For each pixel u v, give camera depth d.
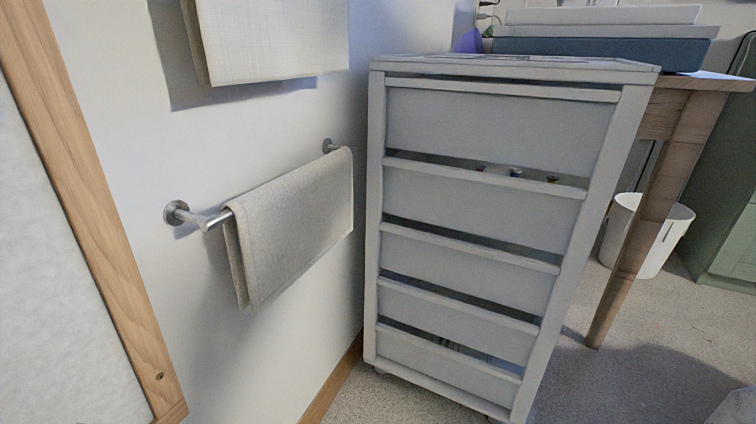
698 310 1.142
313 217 0.464
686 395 0.861
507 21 0.824
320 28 0.390
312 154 0.539
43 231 0.228
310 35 0.376
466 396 0.770
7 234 0.212
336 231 0.536
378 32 0.648
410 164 0.583
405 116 0.574
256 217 0.361
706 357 0.968
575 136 0.475
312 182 0.443
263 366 0.546
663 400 0.848
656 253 1.227
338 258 0.708
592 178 0.469
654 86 0.671
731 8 1.304
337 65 0.444
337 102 0.572
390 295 0.756
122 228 0.269
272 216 0.385
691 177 1.492
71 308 0.253
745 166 1.145
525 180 0.514
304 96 0.489
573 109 0.462
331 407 0.818
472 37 0.913
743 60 1.268
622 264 0.856
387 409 0.816
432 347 0.735
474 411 0.815
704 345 1.007
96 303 0.268
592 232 0.496
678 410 0.825
